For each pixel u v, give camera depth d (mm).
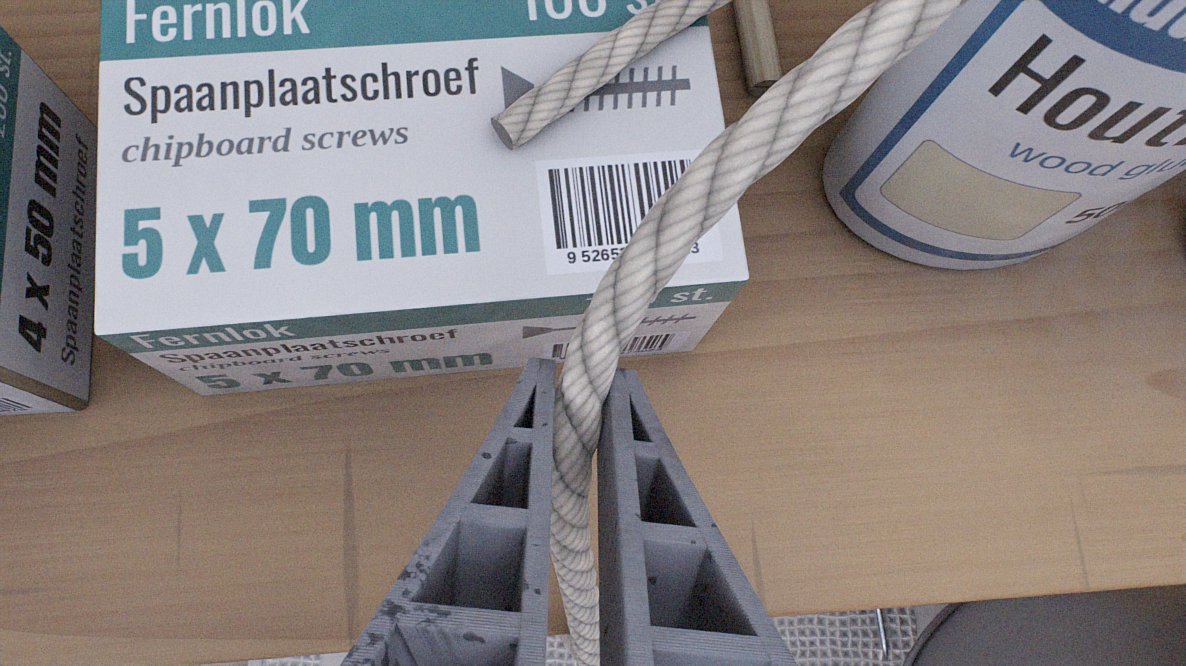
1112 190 195
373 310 174
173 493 221
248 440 225
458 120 185
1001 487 235
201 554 218
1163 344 248
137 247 174
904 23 105
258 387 224
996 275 249
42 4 251
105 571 216
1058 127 173
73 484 220
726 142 111
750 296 243
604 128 187
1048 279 250
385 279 176
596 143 186
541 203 182
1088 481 237
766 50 251
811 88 106
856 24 107
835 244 249
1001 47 165
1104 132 171
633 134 187
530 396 130
